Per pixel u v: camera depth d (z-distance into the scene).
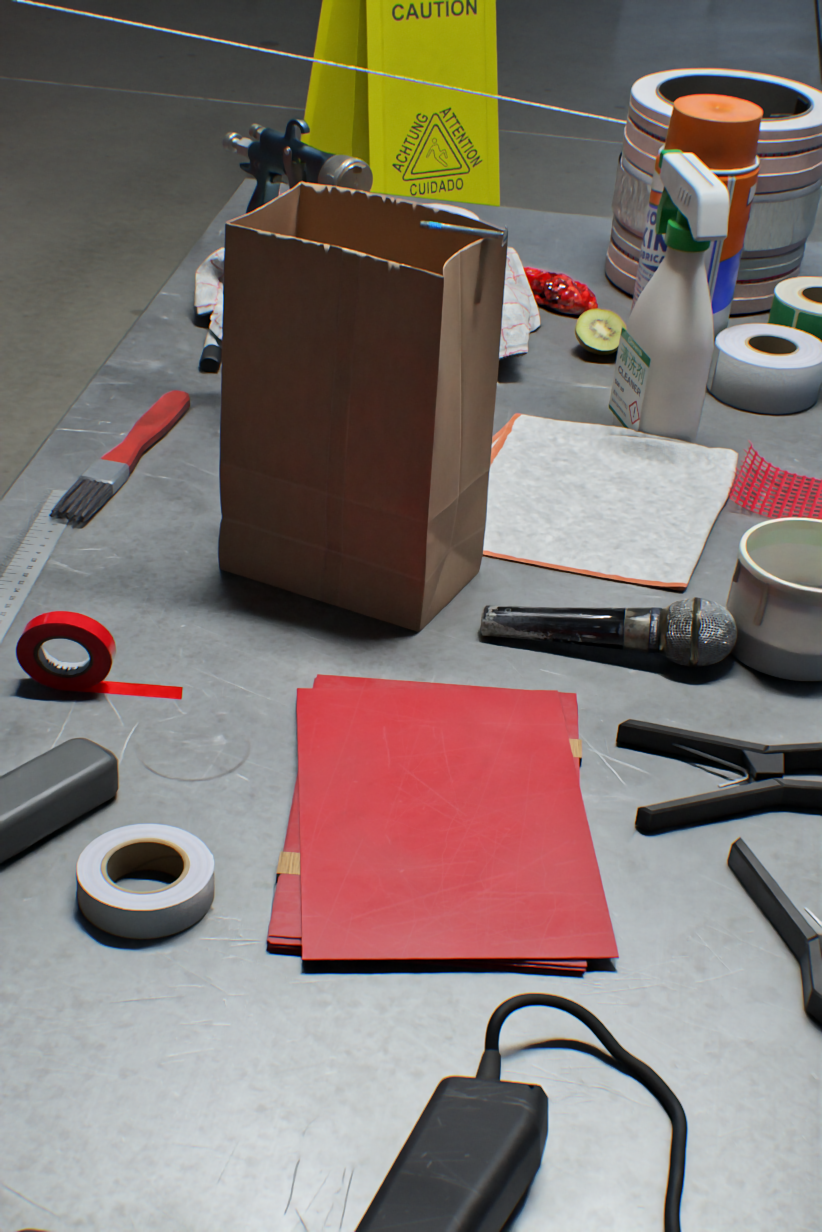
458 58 3.093
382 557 1.134
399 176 3.135
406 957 0.891
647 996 0.890
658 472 1.344
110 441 1.350
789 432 1.432
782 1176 0.800
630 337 1.352
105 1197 0.769
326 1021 0.863
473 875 0.945
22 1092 0.815
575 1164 0.799
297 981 0.884
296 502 1.141
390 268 1.015
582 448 1.368
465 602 1.189
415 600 1.140
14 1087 0.817
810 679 1.128
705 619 1.112
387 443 1.082
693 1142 0.813
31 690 1.076
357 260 1.025
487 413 1.131
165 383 1.439
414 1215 0.709
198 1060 0.837
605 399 1.463
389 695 1.079
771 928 0.937
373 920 0.912
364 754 1.028
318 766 1.016
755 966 0.913
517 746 1.043
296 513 1.147
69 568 1.195
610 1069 0.848
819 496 1.340
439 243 1.096
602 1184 0.790
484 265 1.060
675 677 1.129
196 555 1.219
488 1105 0.772
